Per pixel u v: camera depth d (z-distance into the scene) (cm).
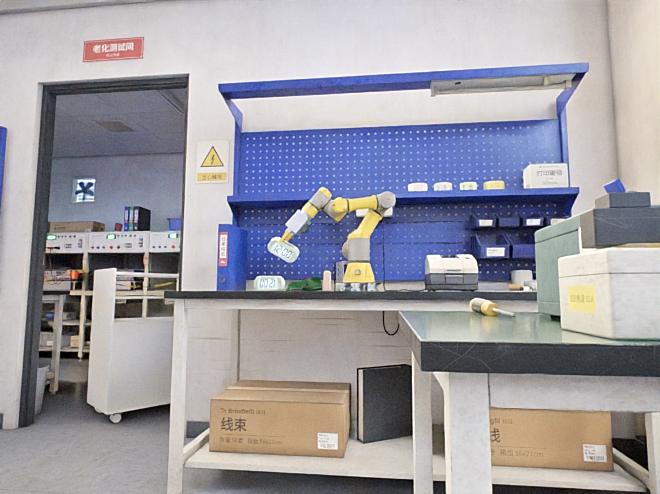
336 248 235.0
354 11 252.4
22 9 276.8
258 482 183.1
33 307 264.1
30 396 260.0
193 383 241.8
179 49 263.6
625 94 217.8
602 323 45.3
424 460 98.9
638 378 43.0
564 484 152.7
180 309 169.9
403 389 200.9
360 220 234.2
